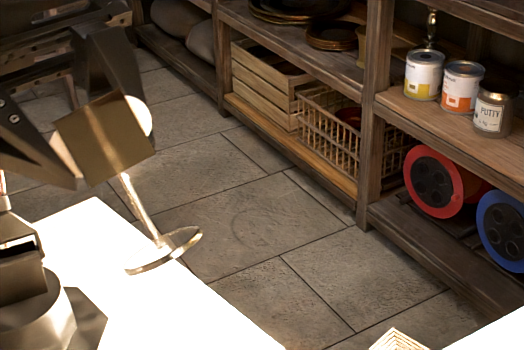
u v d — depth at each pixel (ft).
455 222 7.212
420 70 6.488
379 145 7.191
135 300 3.134
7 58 1.276
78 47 1.351
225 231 7.822
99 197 8.453
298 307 6.763
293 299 6.860
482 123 5.976
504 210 6.162
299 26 8.397
